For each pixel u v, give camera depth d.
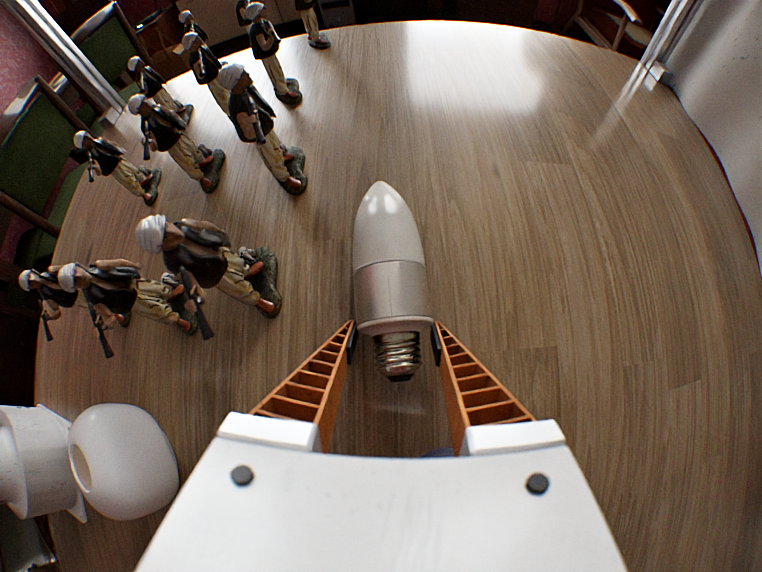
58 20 0.588
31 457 0.124
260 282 0.201
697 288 0.164
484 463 0.062
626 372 0.160
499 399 0.107
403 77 0.256
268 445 0.077
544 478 0.053
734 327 0.145
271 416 0.092
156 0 0.993
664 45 0.191
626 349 0.164
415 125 0.234
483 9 0.976
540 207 0.201
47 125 0.415
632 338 0.166
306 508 0.052
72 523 0.156
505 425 0.081
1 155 0.285
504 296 0.186
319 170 0.230
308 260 0.209
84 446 0.107
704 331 0.153
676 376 0.150
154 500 0.128
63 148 0.509
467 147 0.222
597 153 0.210
